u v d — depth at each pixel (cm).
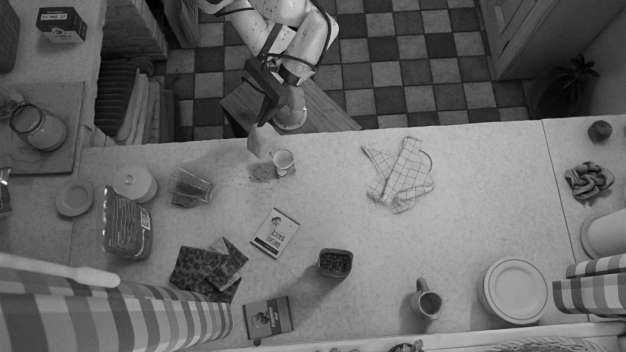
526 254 125.5
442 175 132.9
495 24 226.9
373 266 124.6
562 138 136.4
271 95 93.9
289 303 121.6
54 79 143.5
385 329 119.4
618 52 185.1
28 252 126.1
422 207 129.8
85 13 151.4
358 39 238.4
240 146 135.9
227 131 222.0
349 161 134.3
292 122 156.3
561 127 137.5
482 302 119.3
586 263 99.5
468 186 131.8
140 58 224.8
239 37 239.0
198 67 233.4
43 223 128.7
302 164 134.1
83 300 41.3
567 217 128.8
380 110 225.3
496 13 223.6
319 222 128.6
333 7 244.8
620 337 87.7
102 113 174.7
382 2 245.8
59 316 36.3
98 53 149.5
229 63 234.0
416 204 130.1
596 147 135.5
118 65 191.3
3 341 28.9
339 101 226.8
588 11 179.7
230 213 129.5
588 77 189.5
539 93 212.0
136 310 52.0
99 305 43.8
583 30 192.2
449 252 125.7
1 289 35.6
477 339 87.9
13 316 30.9
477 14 243.5
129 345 47.3
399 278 123.5
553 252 125.6
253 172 133.3
